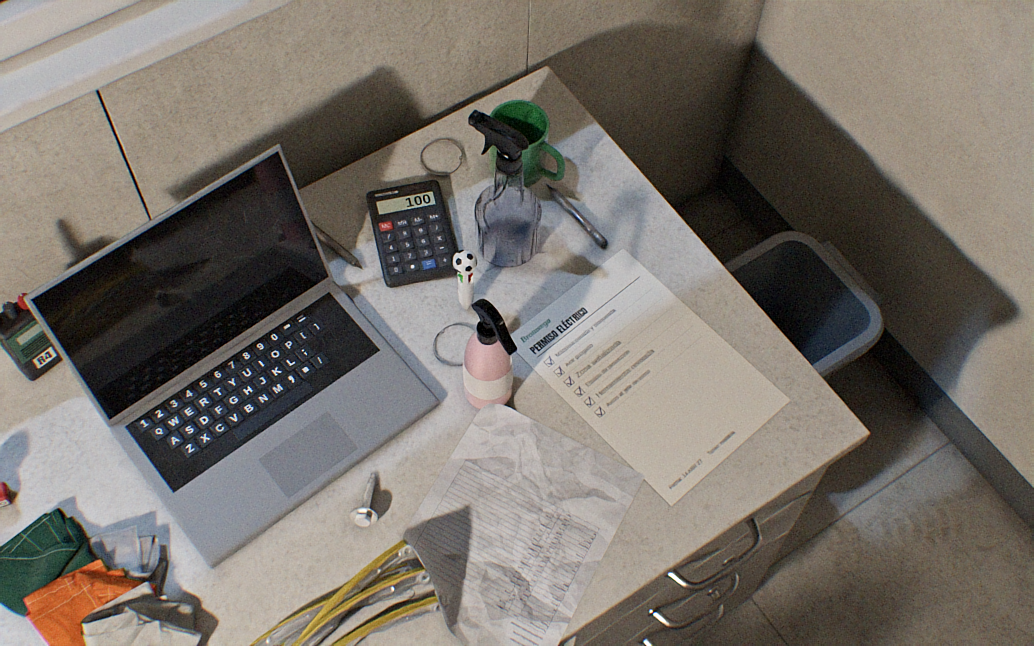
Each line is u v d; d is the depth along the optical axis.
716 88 2.292
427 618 1.396
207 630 1.384
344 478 1.480
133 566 1.404
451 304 1.606
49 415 1.514
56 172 1.478
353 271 1.628
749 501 1.475
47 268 1.596
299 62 1.581
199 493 1.449
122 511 1.453
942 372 2.237
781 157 2.350
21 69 1.340
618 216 1.682
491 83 1.862
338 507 1.461
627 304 1.610
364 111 1.734
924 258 2.119
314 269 1.571
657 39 2.043
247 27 1.482
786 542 2.212
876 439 2.319
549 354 1.570
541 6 1.790
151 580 1.401
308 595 1.406
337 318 1.573
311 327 1.564
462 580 1.418
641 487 1.482
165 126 1.527
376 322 1.590
